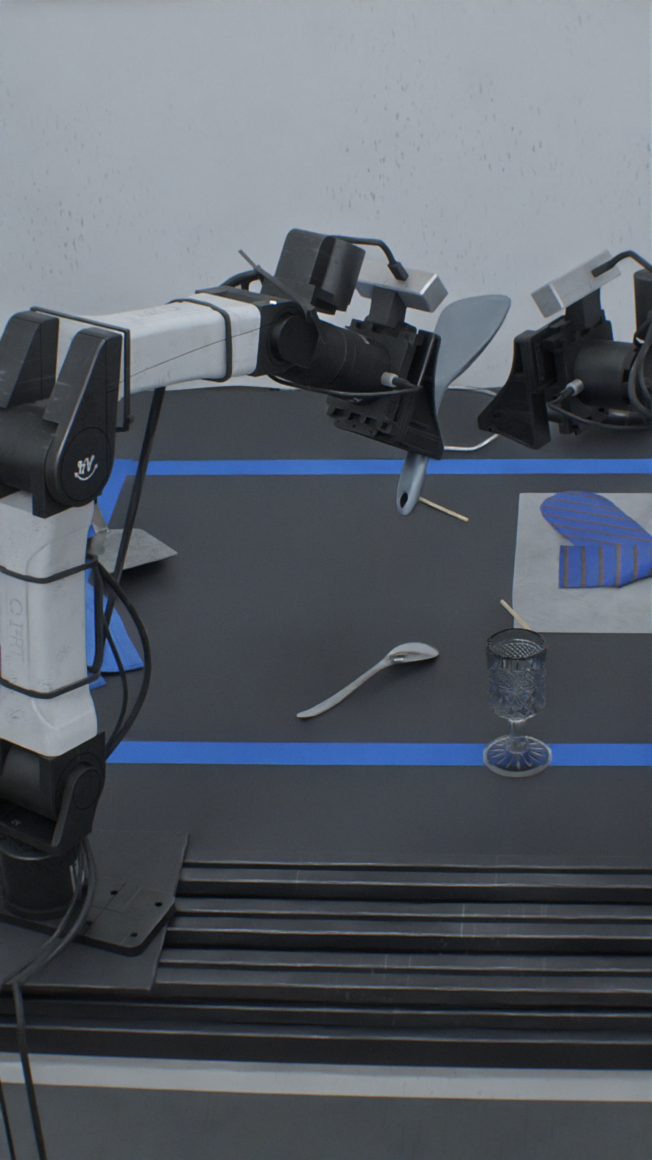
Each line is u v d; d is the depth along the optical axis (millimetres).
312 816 1918
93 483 1599
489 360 2613
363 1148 2238
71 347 1577
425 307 1876
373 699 2070
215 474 2475
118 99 2492
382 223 2541
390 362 1886
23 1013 1634
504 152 2485
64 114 2511
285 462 2491
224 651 2156
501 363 2616
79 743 1684
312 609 2215
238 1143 2253
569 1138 2233
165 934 1735
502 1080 1692
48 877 1707
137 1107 2306
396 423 1883
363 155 2504
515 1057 1666
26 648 1641
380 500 2403
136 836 1828
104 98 2494
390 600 2222
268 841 1890
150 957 1693
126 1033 1692
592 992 1642
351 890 1774
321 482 2446
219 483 2456
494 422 1935
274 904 1751
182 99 2492
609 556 2263
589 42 2412
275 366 1768
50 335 1612
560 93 2445
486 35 2417
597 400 1871
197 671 2128
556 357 1863
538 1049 1660
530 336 1848
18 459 1581
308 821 1912
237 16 2437
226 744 2019
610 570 2236
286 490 2434
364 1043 1673
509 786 1940
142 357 1640
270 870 1790
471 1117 2268
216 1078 1720
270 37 2441
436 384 1998
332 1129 2264
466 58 2430
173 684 2110
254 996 1676
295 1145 2246
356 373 1859
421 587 2241
